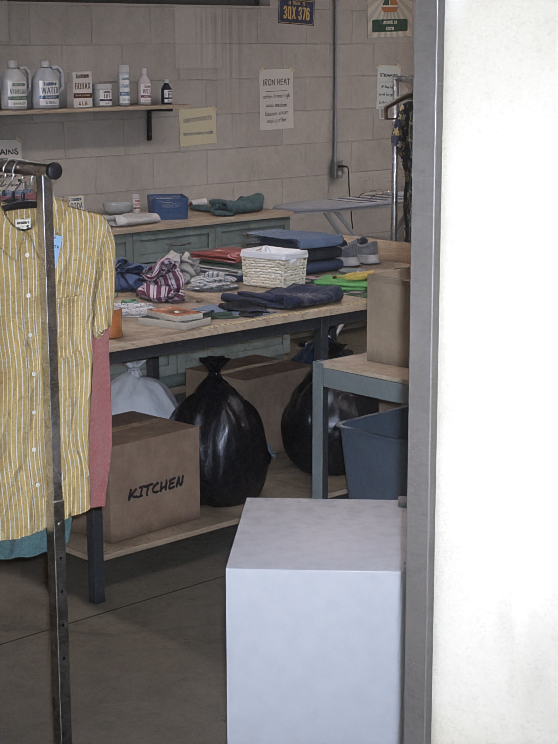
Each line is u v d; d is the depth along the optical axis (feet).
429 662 6.175
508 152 5.551
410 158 23.931
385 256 23.093
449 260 5.823
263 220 28.831
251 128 31.021
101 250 11.129
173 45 29.373
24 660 15.688
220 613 16.962
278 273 20.404
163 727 14.142
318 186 32.534
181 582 17.941
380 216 33.960
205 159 30.327
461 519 5.967
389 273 14.221
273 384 21.263
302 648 9.907
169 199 27.856
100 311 11.177
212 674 15.325
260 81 30.993
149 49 29.002
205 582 17.939
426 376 5.938
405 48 33.707
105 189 28.791
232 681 9.984
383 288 13.909
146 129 29.233
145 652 15.883
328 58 32.180
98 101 27.803
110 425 11.551
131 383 20.061
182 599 17.393
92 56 28.150
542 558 5.706
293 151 31.897
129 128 28.959
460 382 5.871
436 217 5.806
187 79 29.725
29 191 10.986
